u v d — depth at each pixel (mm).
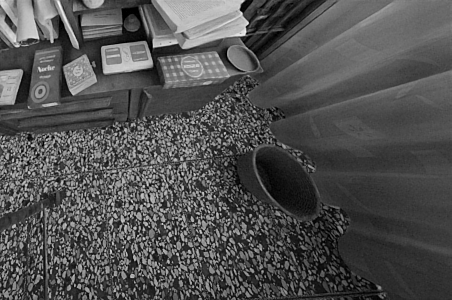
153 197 877
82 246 806
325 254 712
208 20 453
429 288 492
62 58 673
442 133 480
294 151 918
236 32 470
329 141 726
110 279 740
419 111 477
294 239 744
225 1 461
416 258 545
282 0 695
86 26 667
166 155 974
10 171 1018
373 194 600
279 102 945
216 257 741
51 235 840
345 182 682
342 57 620
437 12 432
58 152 1047
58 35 751
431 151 526
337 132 672
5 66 686
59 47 673
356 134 626
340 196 694
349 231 719
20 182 981
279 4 709
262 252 734
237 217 802
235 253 741
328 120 688
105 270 756
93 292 725
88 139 1069
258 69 557
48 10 552
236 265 722
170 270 735
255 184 749
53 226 858
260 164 890
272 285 683
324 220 766
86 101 647
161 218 830
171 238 788
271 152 803
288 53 896
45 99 553
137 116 902
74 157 1022
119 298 708
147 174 934
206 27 452
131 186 913
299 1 699
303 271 694
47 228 856
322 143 759
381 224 651
